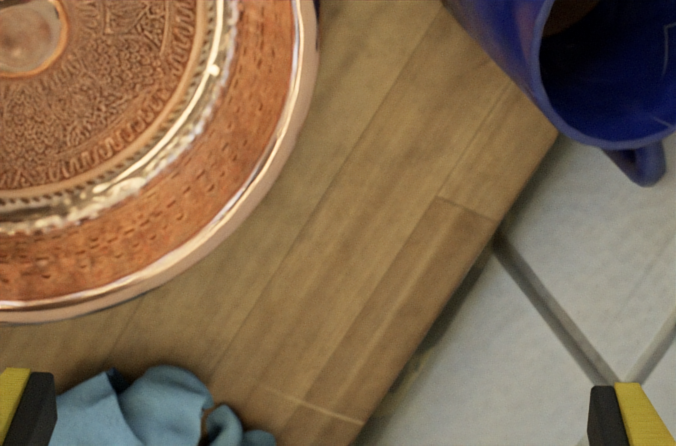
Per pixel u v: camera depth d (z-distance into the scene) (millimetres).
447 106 585
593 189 608
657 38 539
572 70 548
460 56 577
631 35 550
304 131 567
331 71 560
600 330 573
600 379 570
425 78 576
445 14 566
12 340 563
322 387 626
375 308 617
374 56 563
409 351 634
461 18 535
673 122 507
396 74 570
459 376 632
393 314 622
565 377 579
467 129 593
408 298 621
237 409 616
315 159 575
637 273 568
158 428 567
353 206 591
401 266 612
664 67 529
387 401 667
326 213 587
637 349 553
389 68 568
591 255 593
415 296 622
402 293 619
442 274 621
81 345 575
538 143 609
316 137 570
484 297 639
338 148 576
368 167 585
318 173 578
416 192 598
